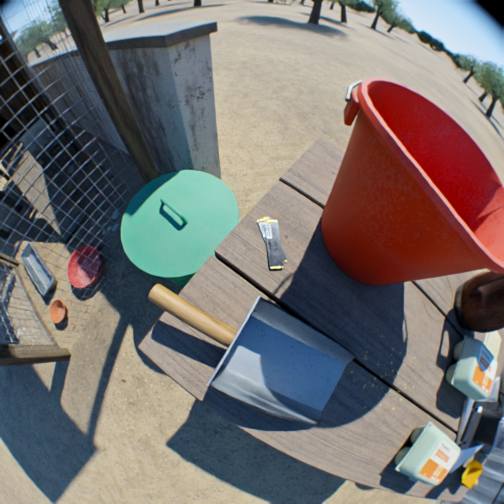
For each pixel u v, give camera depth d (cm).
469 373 20.1
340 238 26.2
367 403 25.8
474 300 23.9
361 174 16.7
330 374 27.1
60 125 108.8
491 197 13.7
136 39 35.6
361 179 17.0
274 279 31.1
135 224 65.5
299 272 31.4
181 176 71.6
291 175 36.4
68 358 96.3
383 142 11.3
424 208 11.3
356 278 29.8
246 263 31.7
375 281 26.9
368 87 13.5
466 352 23.0
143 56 44.4
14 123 72.2
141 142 64.0
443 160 19.6
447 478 17.3
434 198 9.5
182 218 61.4
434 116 16.0
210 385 20.6
